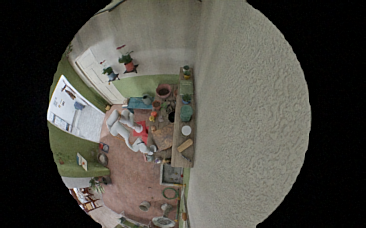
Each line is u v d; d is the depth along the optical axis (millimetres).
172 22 467
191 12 337
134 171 1577
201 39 482
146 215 1048
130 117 927
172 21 455
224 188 150
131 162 1656
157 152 990
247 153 114
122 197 1213
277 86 51
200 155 464
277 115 56
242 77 137
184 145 616
